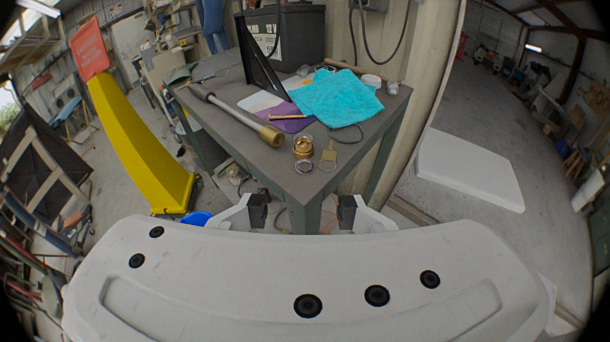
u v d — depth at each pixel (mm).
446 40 340
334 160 253
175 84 527
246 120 298
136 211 1088
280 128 306
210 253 57
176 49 1482
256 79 420
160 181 837
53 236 383
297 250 62
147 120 2112
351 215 105
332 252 61
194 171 1388
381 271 52
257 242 65
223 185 1115
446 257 52
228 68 586
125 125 609
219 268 51
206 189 1261
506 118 2030
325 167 247
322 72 420
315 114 322
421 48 394
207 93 375
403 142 645
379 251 60
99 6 1509
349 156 260
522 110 2456
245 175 1170
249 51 376
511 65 4456
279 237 69
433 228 69
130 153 677
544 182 1011
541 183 1015
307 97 362
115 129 576
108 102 492
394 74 522
